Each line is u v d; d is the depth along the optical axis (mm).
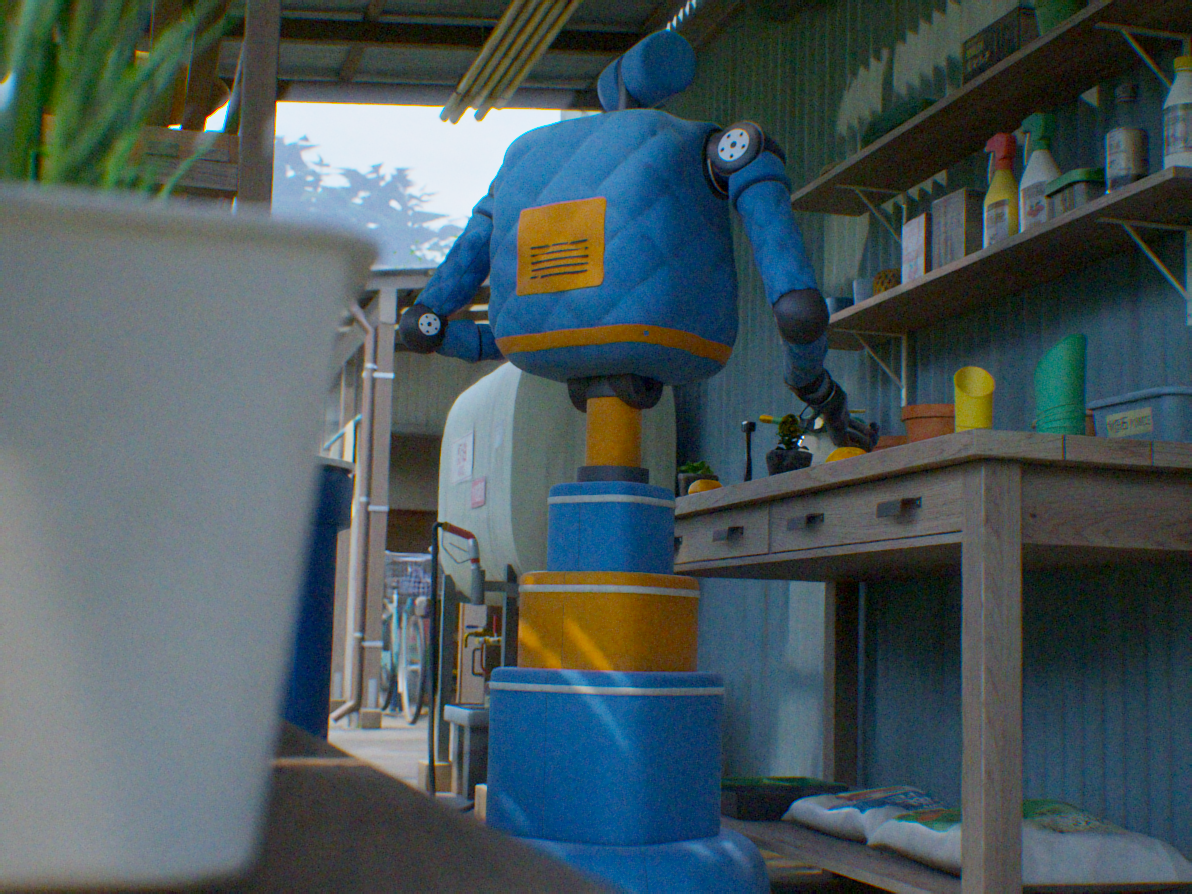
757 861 2792
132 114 531
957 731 3401
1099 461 2282
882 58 3903
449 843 591
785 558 2920
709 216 2889
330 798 743
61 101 516
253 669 430
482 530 5082
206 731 424
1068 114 3117
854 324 3584
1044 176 2927
